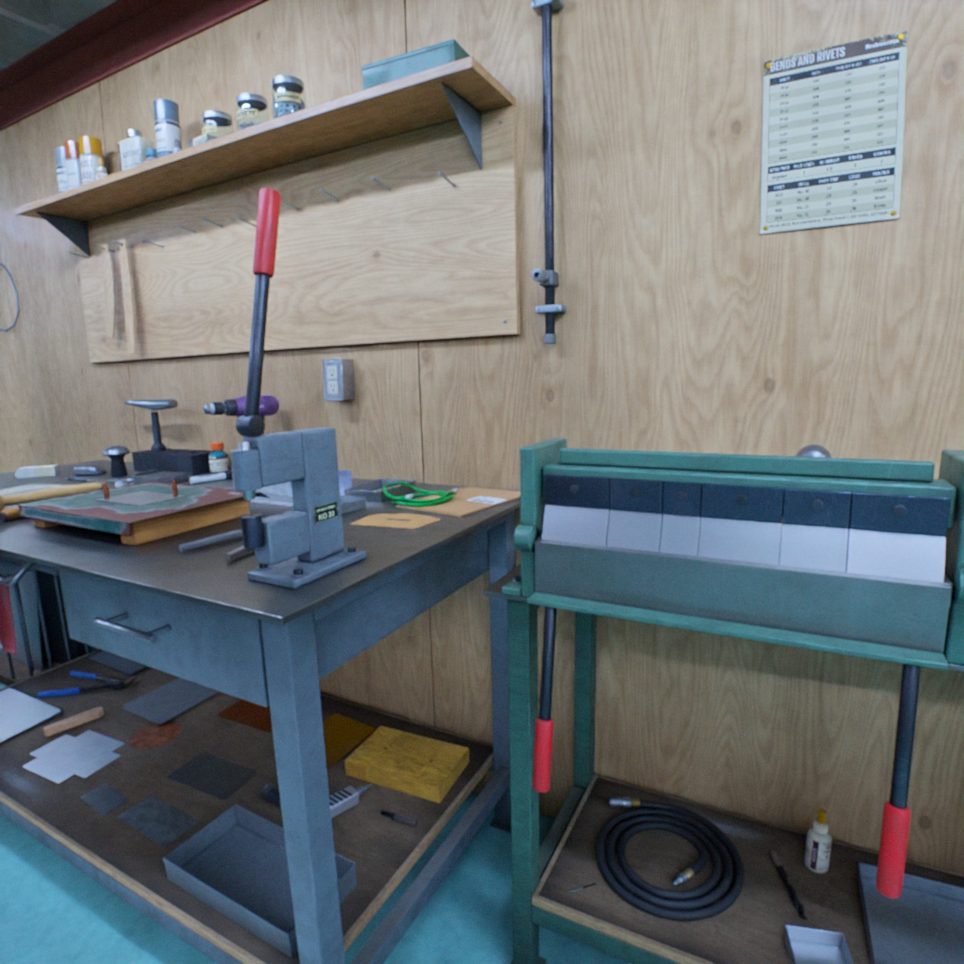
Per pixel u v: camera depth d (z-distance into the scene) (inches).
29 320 90.00
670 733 52.16
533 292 51.32
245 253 65.24
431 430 58.58
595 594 33.80
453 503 49.14
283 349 65.96
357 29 54.98
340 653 36.90
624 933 39.00
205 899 41.74
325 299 61.05
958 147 36.37
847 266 40.35
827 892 41.36
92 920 48.81
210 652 33.49
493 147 49.97
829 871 43.16
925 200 37.66
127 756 59.21
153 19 70.24
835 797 46.45
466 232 52.45
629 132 45.47
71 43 76.82
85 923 48.50
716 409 45.96
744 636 29.08
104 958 45.38
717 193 43.36
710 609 30.89
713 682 49.61
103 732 63.43
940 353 38.70
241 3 63.57
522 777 40.64
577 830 48.37
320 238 60.07
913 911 39.31
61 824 49.67
